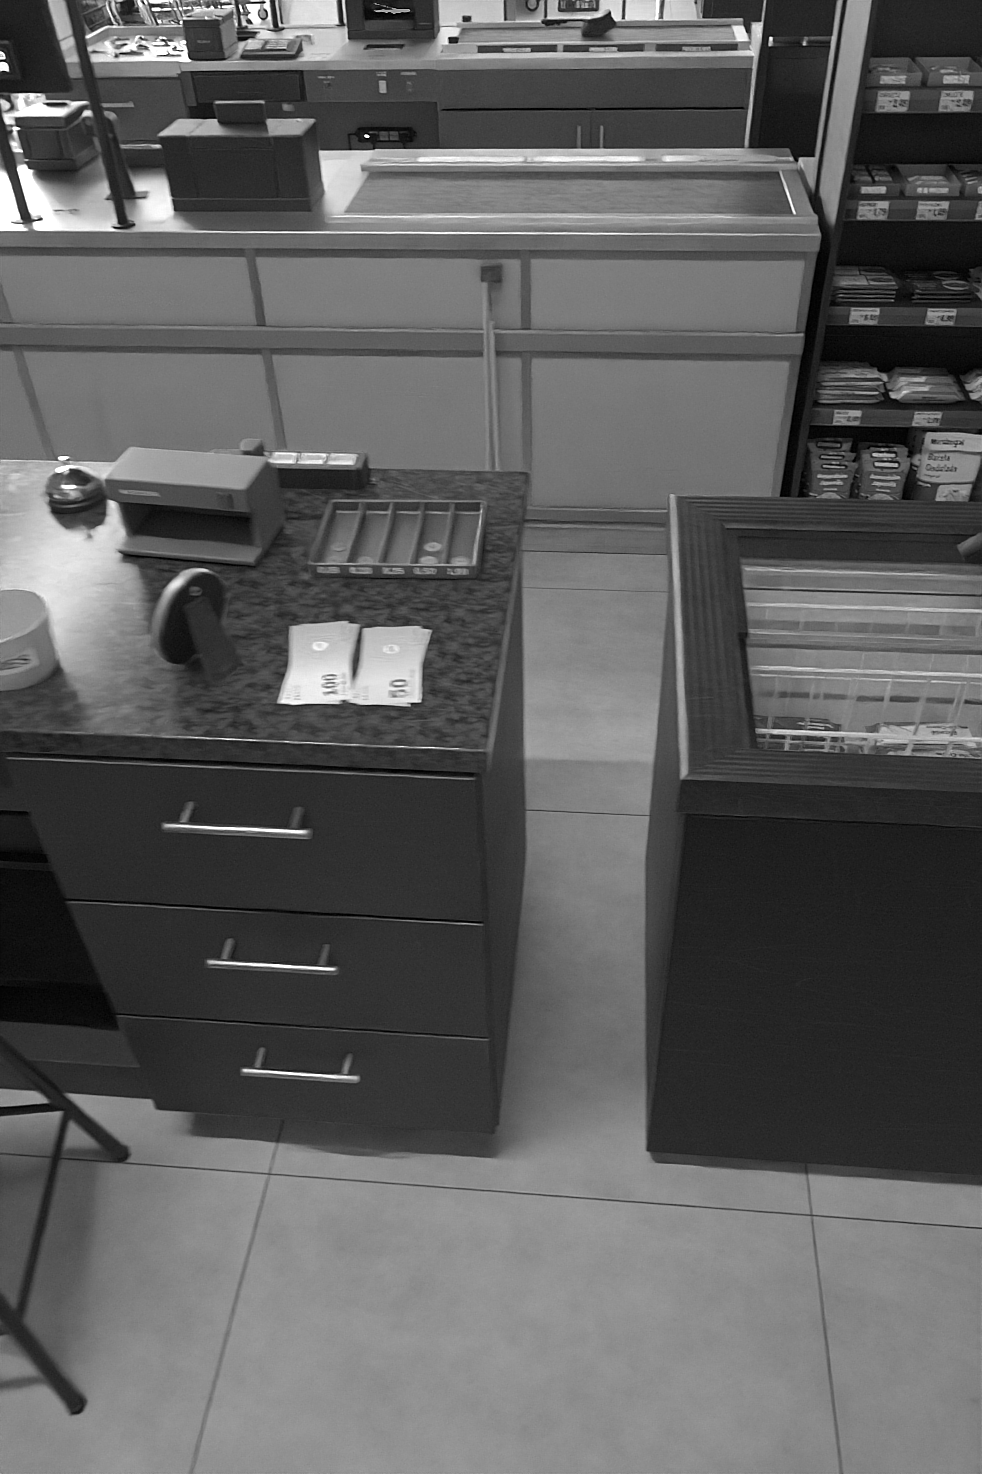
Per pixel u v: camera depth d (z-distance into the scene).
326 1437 1.526
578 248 2.591
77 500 1.614
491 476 1.678
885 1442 1.505
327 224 2.659
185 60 4.194
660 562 3.149
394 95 4.186
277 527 1.562
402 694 1.288
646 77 4.073
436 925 1.415
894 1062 1.556
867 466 2.966
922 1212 1.740
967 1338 1.601
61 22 4.525
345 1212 1.761
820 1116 1.663
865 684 1.810
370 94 4.192
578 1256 1.701
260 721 1.262
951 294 2.697
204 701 1.291
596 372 2.804
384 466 3.030
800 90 4.223
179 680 1.322
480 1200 1.771
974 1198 1.754
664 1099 1.671
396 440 2.976
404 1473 1.492
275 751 1.244
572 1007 2.039
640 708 2.671
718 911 1.382
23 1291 1.476
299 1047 1.628
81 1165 1.831
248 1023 1.602
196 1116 1.893
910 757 1.252
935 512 1.648
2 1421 1.550
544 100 4.152
